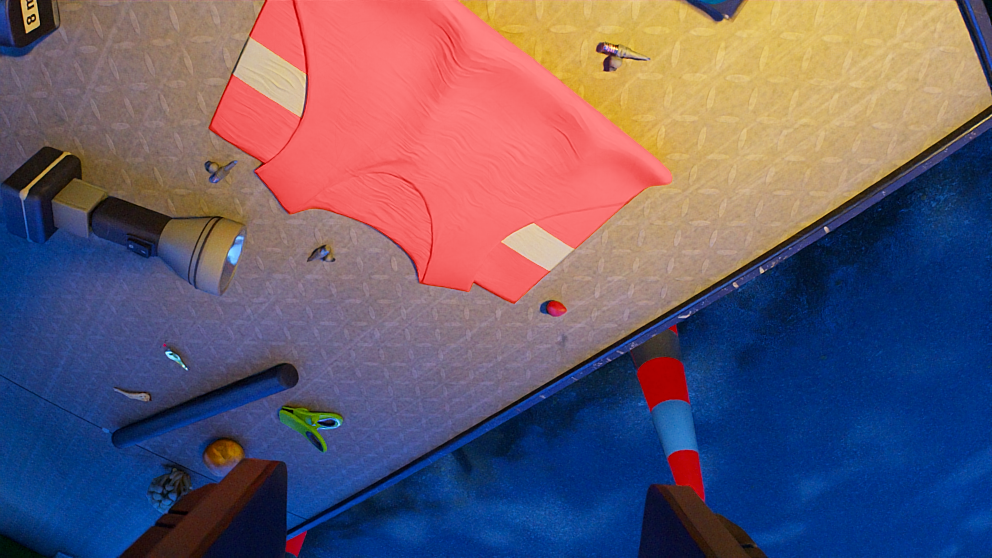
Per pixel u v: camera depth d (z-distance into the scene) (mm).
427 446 991
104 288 746
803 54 517
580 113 525
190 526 68
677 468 1344
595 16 501
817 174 605
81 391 920
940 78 523
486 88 531
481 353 818
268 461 91
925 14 482
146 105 563
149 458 1065
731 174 608
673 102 555
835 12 488
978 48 497
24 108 561
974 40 493
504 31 512
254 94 551
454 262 684
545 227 656
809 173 604
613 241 674
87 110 565
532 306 751
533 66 499
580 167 576
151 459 1068
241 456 981
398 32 502
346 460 1031
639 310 752
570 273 710
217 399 862
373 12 490
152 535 71
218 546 67
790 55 518
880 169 597
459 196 623
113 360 855
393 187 619
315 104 552
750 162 598
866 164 594
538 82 507
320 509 1177
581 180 602
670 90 547
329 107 555
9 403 965
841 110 553
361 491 1106
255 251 695
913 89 533
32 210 543
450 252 675
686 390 1514
